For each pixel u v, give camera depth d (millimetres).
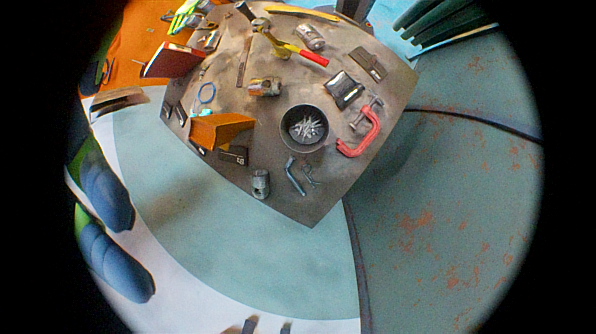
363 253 469
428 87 488
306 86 342
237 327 90
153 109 410
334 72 319
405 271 238
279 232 437
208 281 164
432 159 374
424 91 527
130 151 173
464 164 203
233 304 147
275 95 357
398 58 265
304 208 474
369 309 214
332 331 145
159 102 500
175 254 154
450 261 112
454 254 114
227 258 253
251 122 363
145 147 259
